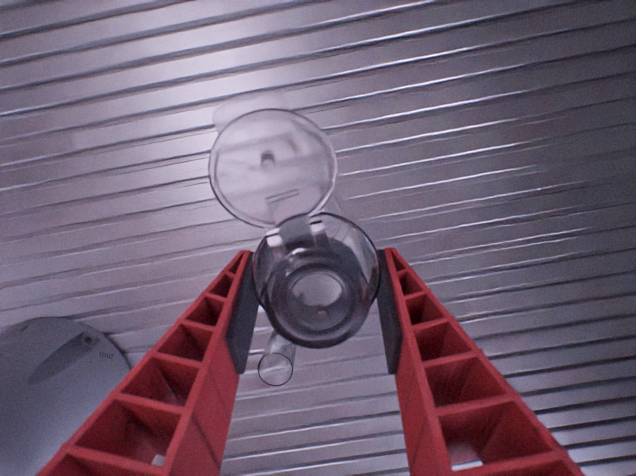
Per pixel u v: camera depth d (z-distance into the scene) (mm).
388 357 82
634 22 451
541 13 452
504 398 58
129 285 518
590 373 510
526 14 452
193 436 59
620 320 497
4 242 513
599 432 523
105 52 459
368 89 459
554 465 51
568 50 446
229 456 550
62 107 483
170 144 475
